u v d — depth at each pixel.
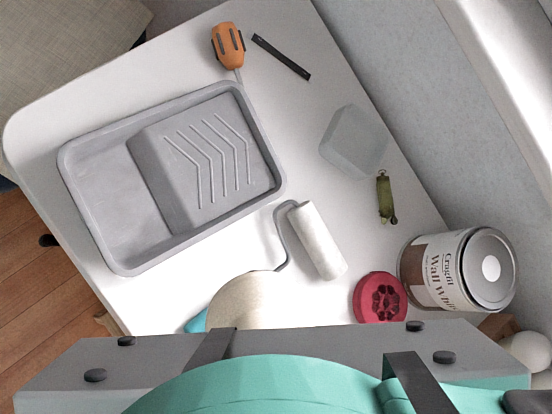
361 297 0.697
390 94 0.775
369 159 0.763
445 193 0.805
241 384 0.089
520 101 0.592
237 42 0.657
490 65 0.586
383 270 0.744
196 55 0.665
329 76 0.753
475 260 0.662
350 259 0.722
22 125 0.561
